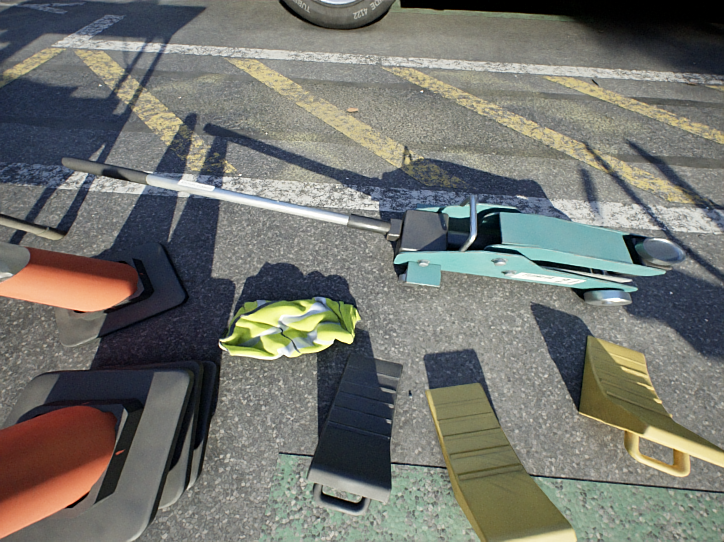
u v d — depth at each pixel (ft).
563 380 1.262
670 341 1.372
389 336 1.356
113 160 2.028
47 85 2.591
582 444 1.129
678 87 2.832
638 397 1.148
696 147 2.269
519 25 3.696
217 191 1.175
